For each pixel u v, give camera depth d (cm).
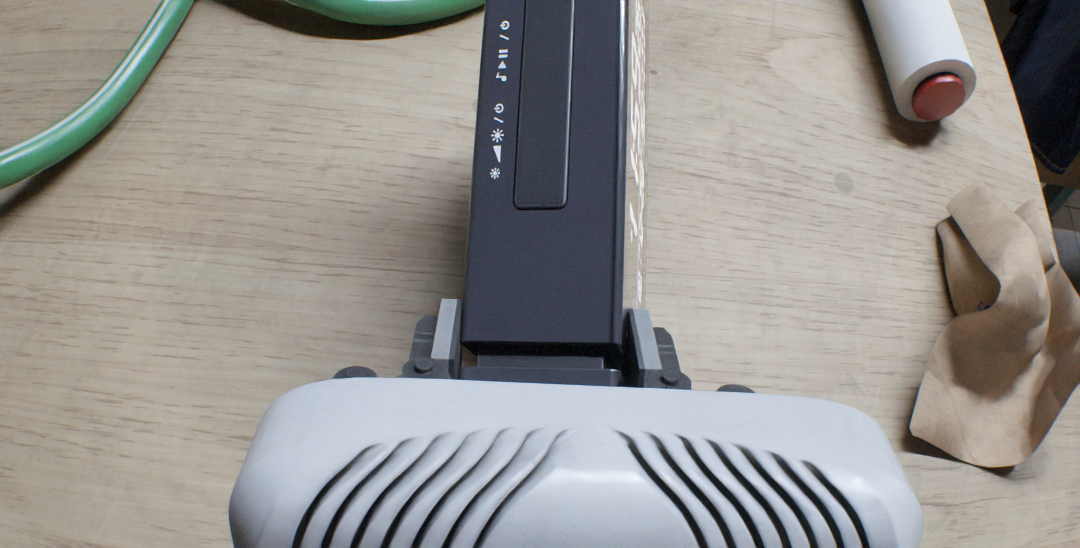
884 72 48.4
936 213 44.9
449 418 10.8
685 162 43.7
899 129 46.8
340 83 42.8
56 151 37.2
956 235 42.8
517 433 10.7
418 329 27.4
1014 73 84.9
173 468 34.4
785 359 40.2
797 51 47.8
